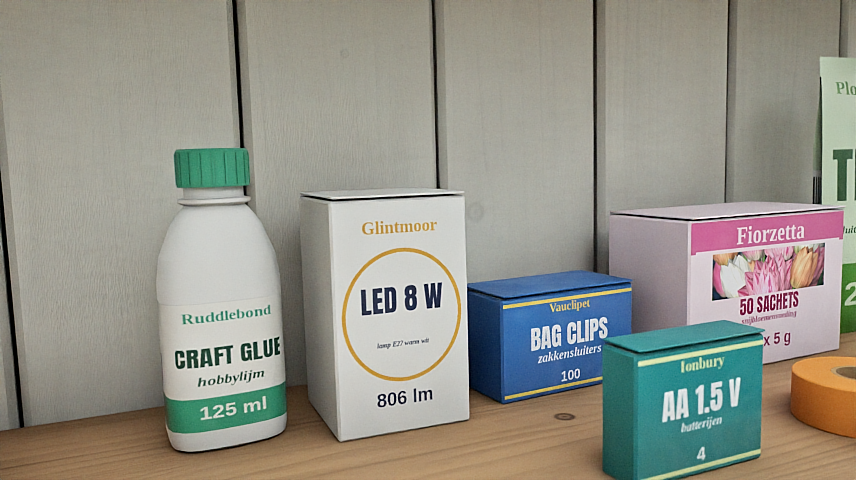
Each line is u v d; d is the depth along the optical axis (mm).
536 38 477
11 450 343
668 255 425
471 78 461
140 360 395
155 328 397
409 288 346
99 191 380
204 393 329
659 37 515
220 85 399
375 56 433
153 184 390
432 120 453
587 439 337
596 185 511
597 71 502
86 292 382
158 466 320
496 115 470
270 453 331
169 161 392
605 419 297
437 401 357
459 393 361
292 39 413
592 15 494
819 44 580
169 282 322
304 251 384
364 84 432
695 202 543
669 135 527
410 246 344
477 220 472
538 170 487
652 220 435
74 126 372
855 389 329
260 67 407
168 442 348
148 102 385
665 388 285
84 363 384
